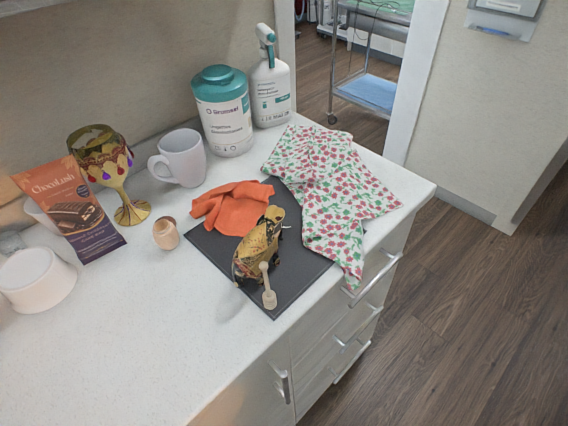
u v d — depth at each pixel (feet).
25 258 1.714
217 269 1.846
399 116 5.916
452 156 5.647
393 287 5.051
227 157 2.520
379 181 2.294
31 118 1.851
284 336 1.642
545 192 6.346
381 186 2.257
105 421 1.359
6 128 1.795
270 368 1.960
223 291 1.751
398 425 3.838
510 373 4.185
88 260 1.882
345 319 2.673
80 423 1.356
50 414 1.381
